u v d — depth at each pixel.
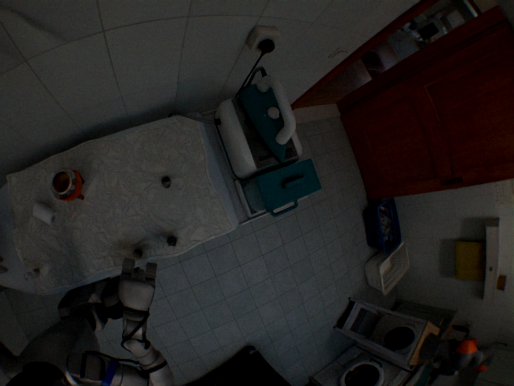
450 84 0.986
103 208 0.549
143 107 0.734
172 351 1.303
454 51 0.856
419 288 1.884
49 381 0.218
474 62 0.734
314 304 1.760
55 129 0.554
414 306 1.901
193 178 0.654
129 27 0.350
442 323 1.389
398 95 1.439
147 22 0.360
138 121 0.824
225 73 0.725
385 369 1.307
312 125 1.993
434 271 1.675
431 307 1.702
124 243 0.559
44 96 0.388
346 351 1.808
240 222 0.731
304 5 0.447
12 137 0.427
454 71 0.910
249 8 0.425
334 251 1.899
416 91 1.273
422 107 1.280
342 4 0.453
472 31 0.639
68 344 0.328
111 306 0.661
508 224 0.867
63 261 0.479
